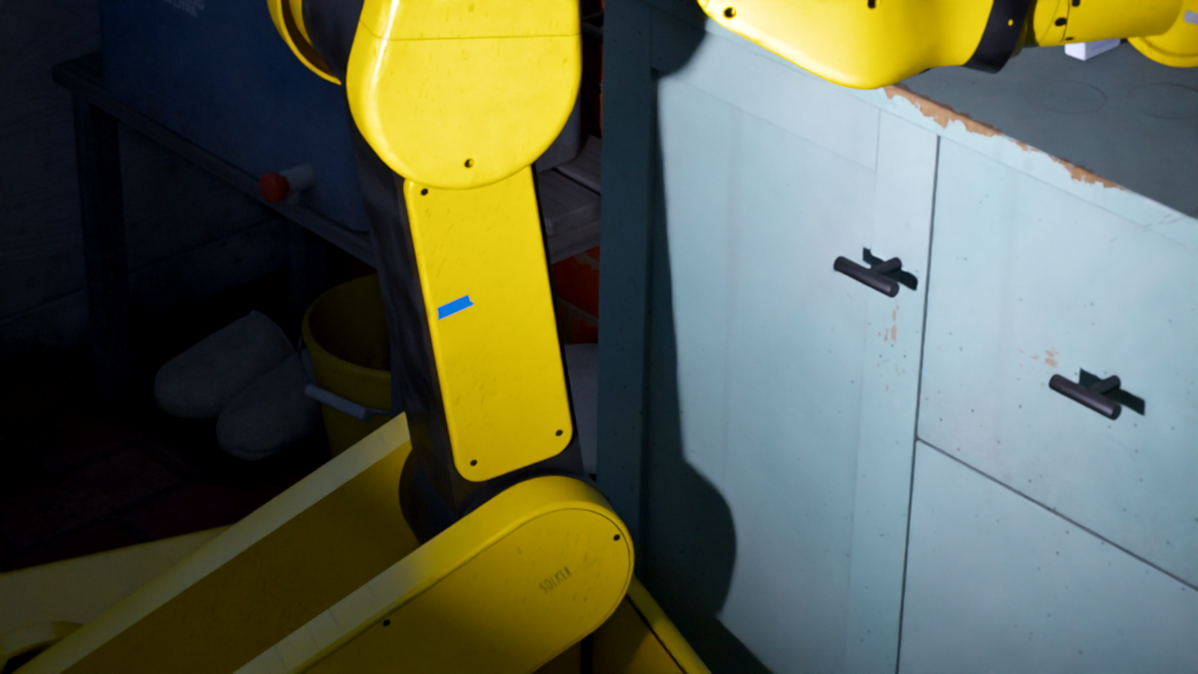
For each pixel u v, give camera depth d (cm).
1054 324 211.2
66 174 342.6
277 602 234.4
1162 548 210.4
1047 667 223.3
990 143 208.5
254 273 366.9
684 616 256.9
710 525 250.0
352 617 220.0
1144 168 203.3
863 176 222.2
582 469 226.5
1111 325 207.1
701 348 243.3
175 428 333.7
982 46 182.3
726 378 242.1
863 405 229.3
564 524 222.0
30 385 345.2
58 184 342.4
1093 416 211.3
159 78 309.0
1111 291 206.1
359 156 215.9
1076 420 212.6
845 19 178.0
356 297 322.9
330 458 332.4
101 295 335.5
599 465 257.7
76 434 336.2
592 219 299.4
